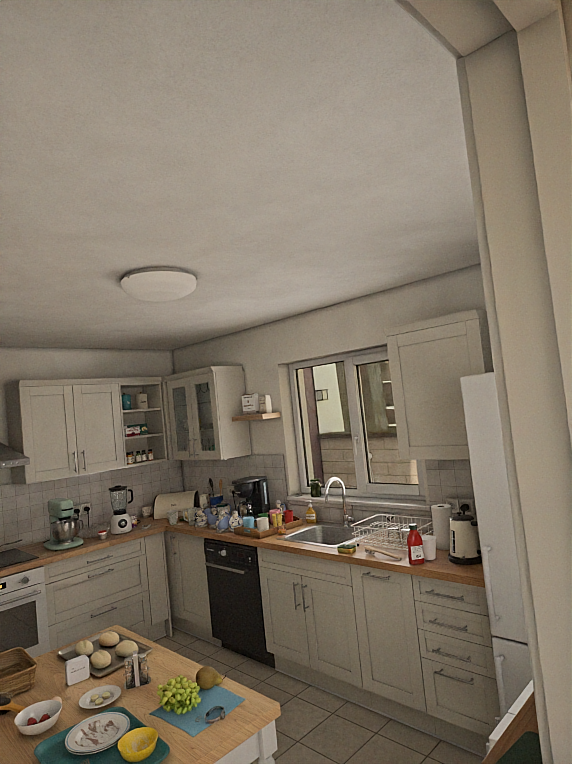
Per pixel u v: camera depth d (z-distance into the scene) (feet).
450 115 4.307
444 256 8.705
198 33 3.108
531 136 1.184
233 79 3.567
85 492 14.217
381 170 5.209
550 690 1.228
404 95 3.957
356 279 9.706
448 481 10.005
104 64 3.293
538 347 1.224
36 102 3.602
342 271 9.019
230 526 12.178
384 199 5.970
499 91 1.270
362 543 9.777
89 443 13.405
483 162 1.304
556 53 1.142
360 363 11.863
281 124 4.188
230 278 8.741
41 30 2.964
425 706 8.418
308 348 12.547
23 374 13.416
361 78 3.697
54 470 12.665
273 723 5.669
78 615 11.919
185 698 5.638
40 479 12.404
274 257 7.796
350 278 9.582
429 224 7.000
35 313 9.854
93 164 4.523
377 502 11.214
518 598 6.988
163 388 15.080
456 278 9.791
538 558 1.239
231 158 4.661
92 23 2.950
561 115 1.138
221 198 5.495
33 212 5.376
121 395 14.628
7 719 5.922
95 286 8.402
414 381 9.318
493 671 7.590
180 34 3.102
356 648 9.397
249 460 14.198
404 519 10.735
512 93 1.248
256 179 5.130
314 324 12.385
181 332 13.625
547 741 1.255
